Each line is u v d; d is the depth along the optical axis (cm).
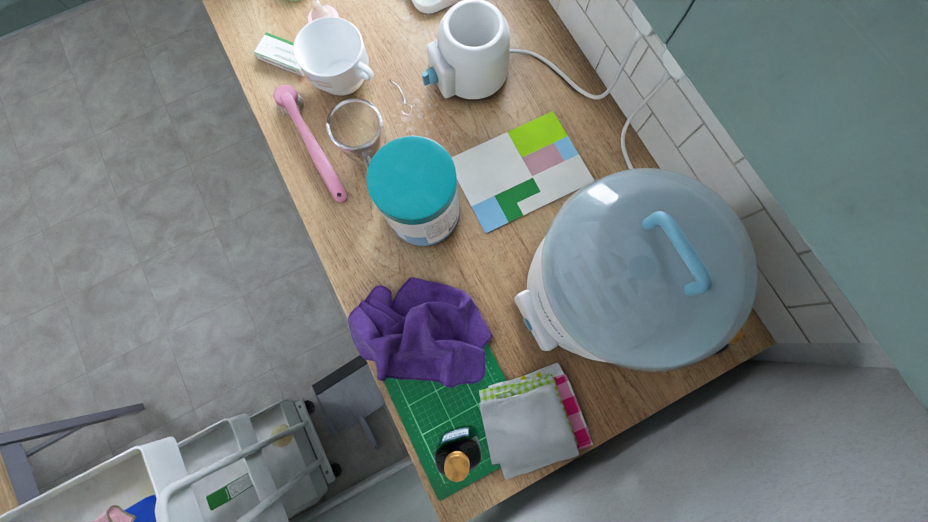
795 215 14.3
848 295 13.9
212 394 149.6
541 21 76.1
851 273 13.4
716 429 55.8
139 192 166.0
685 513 42.6
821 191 13.0
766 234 55.5
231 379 150.7
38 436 114.7
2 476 102.0
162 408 148.7
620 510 49.0
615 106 72.4
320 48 70.7
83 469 144.5
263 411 131.9
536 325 59.0
